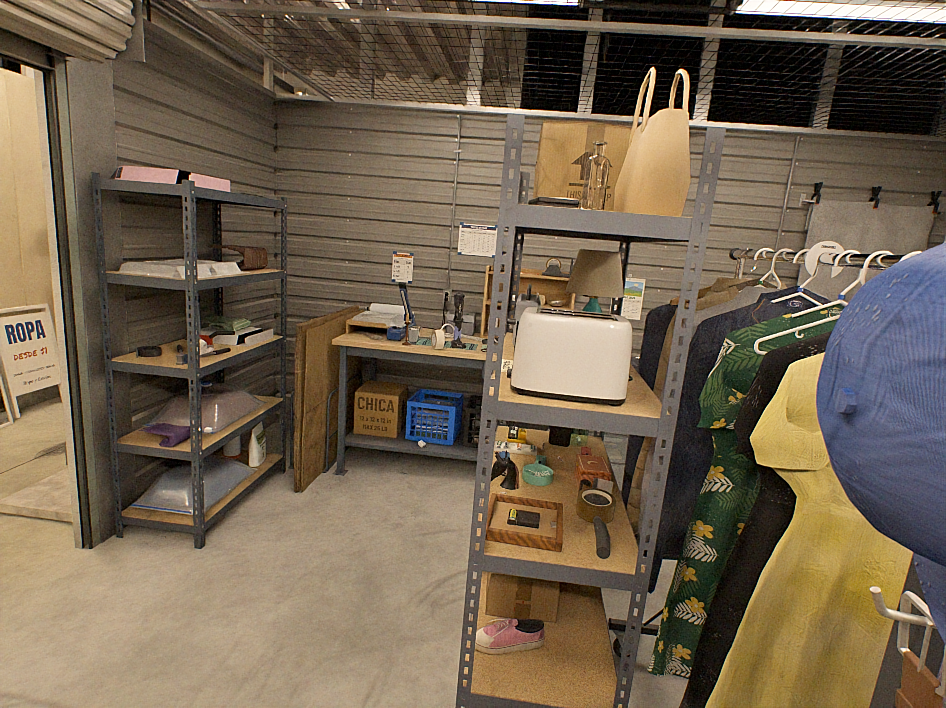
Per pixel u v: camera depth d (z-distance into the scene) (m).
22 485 3.042
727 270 3.716
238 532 2.766
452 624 2.242
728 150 3.560
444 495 3.345
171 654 1.969
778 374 1.020
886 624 0.992
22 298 4.059
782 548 0.985
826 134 3.482
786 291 1.385
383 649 2.077
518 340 1.223
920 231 3.465
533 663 1.457
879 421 0.233
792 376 0.924
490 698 1.343
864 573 0.999
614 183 1.490
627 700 1.302
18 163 3.920
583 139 1.474
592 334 1.176
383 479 3.490
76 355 2.327
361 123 3.764
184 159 2.887
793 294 1.372
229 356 2.694
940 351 0.213
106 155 2.372
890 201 3.523
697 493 1.490
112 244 2.457
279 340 3.206
